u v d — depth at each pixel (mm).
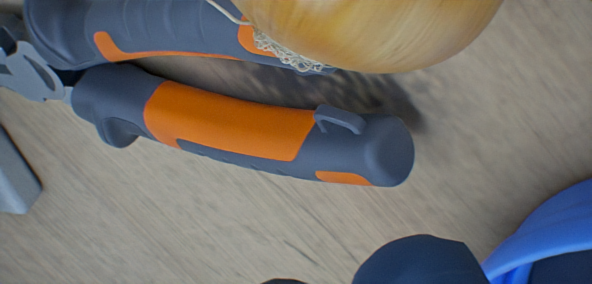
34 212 540
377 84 370
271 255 470
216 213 468
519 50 332
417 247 151
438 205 398
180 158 452
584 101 334
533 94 342
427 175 390
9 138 501
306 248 455
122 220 507
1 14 429
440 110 365
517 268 379
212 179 452
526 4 319
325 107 356
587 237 319
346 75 373
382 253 153
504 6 324
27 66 424
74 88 414
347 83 376
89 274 558
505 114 353
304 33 251
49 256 565
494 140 363
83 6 385
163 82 405
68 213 526
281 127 373
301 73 348
